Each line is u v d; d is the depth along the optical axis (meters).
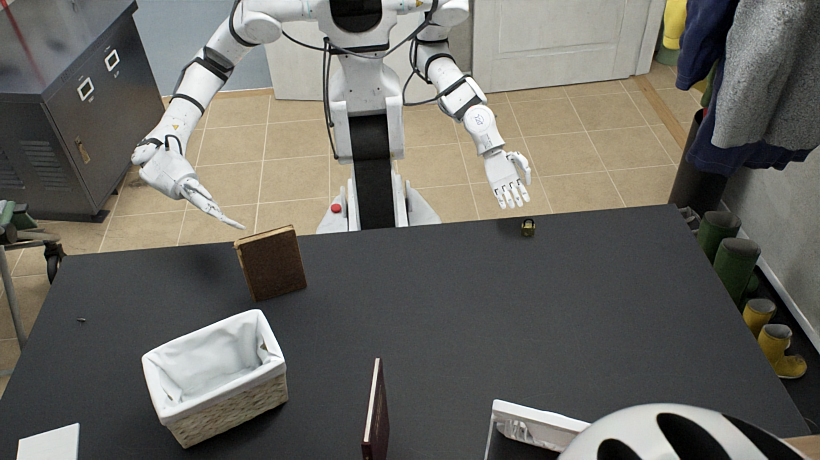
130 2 3.050
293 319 1.467
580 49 3.568
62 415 1.306
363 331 1.436
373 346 1.405
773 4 1.490
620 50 3.597
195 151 3.346
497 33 3.431
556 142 3.305
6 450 1.255
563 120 3.448
